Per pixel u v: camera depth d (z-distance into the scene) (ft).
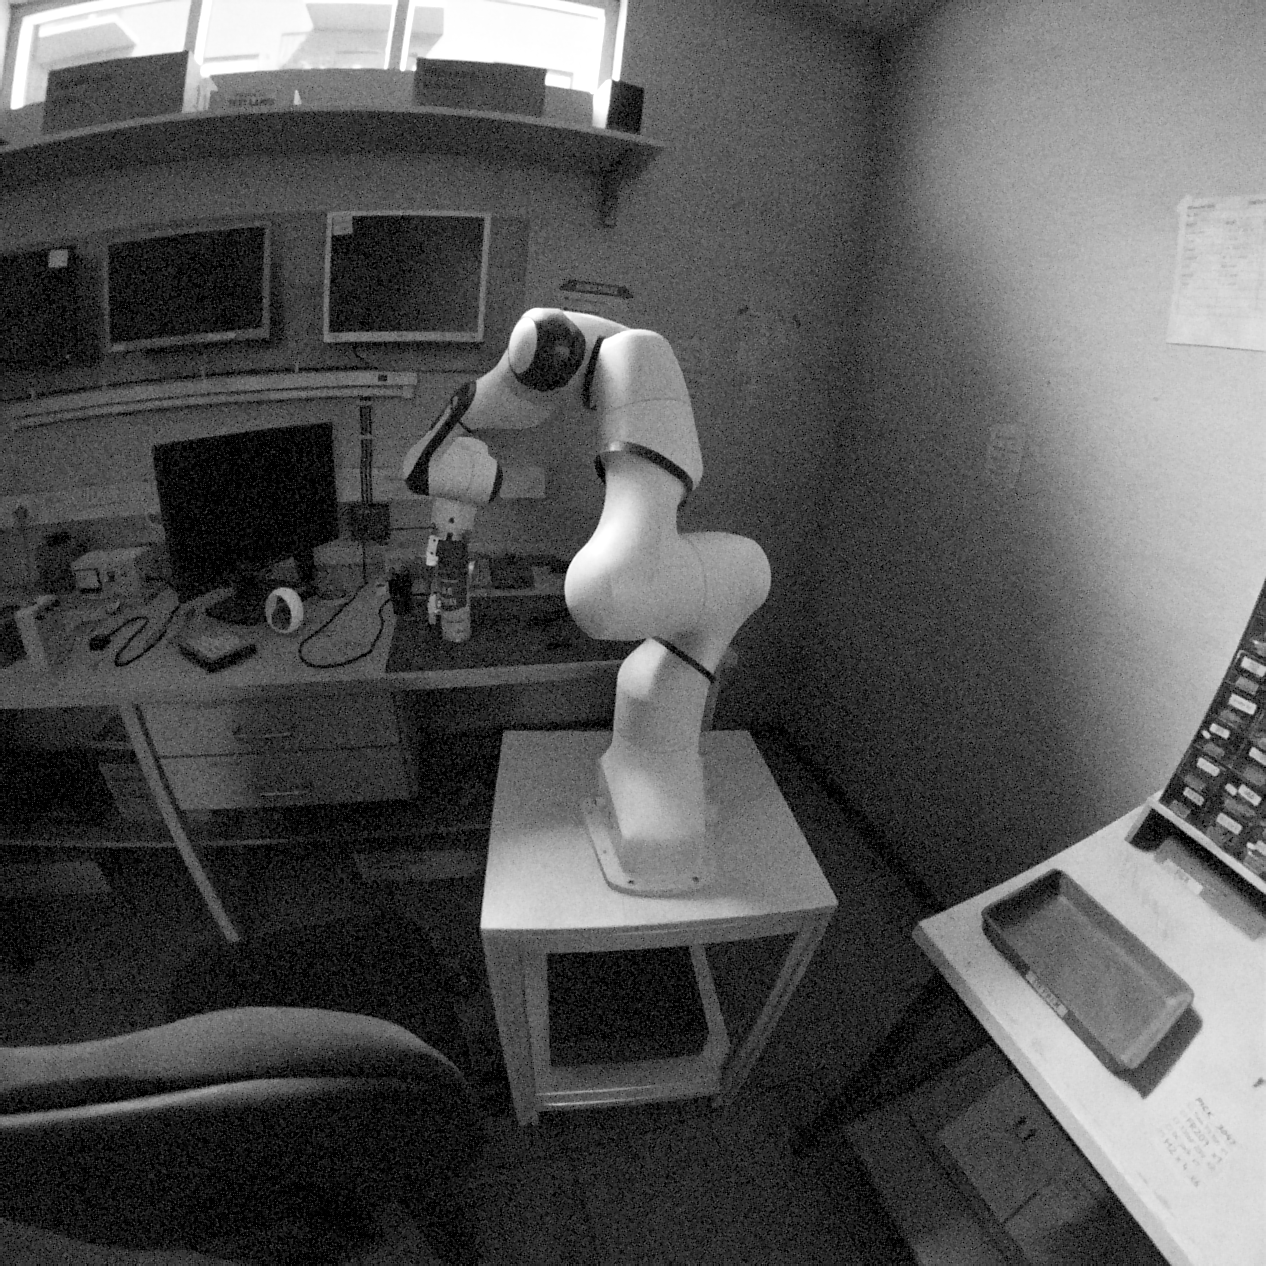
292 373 3.819
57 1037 2.285
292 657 2.959
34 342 2.559
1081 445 3.096
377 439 4.346
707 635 1.988
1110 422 2.855
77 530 3.627
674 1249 2.128
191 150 2.619
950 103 3.356
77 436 3.326
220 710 2.704
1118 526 2.910
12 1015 2.243
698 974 3.500
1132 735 2.870
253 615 3.332
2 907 2.949
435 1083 0.993
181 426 3.682
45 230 2.490
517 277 4.075
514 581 4.302
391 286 3.420
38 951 2.777
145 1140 0.486
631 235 4.226
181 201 2.894
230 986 2.021
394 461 4.476
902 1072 3.170
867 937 4.367
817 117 4.082
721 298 4.713
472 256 3.466
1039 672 3.599
